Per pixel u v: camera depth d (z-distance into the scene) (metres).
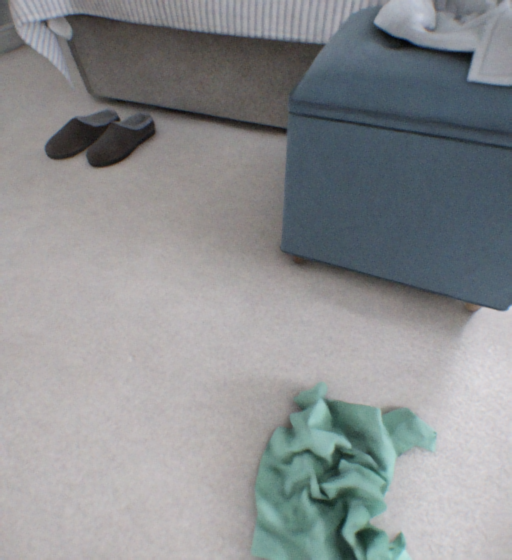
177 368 0.614
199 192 0.951
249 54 0.961
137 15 0.936
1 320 0.686
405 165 0.477
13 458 0.523
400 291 0.718
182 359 0.625
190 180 0.989
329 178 0.539
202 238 0.831
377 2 0.726
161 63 1.081
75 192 0.960
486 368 0.605
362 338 0.648
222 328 0.667
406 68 0.418
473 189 0.467
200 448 0.528
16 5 0.946
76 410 0.568
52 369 0.616
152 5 0.899
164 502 0.483
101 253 0.803
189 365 0.617
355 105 0.444
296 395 0.579
